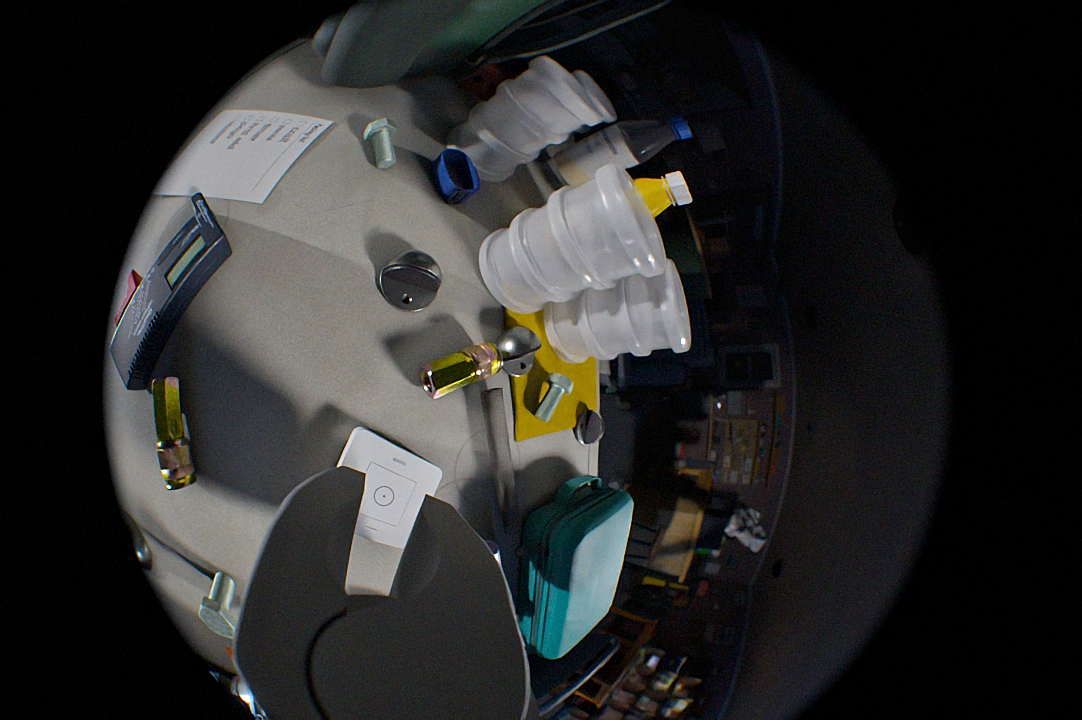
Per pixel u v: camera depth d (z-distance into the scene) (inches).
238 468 2.56
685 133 5.25
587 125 61.94
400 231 5.46
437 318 6.55
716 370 147.22
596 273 58.15
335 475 2.98
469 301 7.31
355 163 3.89
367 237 4.79
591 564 7.70
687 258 51.46
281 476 3.41
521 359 8.63
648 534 66.09
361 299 4.94
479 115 6.76
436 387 5.66
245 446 2.79
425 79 4.14
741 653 45.39
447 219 6.51
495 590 2.29
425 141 5.33
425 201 5.86
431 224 6.13
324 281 4.16
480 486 7.56
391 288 5.38
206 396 2.01
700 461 115.88
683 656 58.80
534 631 7.21
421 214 5.84
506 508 7.64
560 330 10.59
